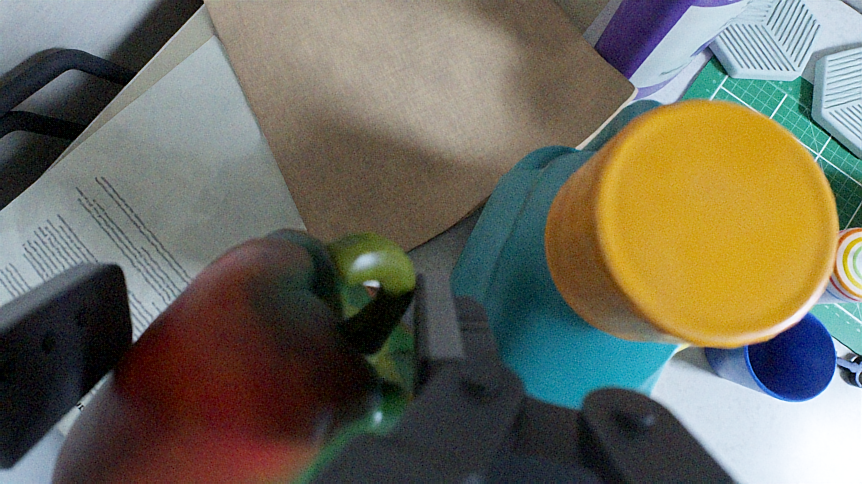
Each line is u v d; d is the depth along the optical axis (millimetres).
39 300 83
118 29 467
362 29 419
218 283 90
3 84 408
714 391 379
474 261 189
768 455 371
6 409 74
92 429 93
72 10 418
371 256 81
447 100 410
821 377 327
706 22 301
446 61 416
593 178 110
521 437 63
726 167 109
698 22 299
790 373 352
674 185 108
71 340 89
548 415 67
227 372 82
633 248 106
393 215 393
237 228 393
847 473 370
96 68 428
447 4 425
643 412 58
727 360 348
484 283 180
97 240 391
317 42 416
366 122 405
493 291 171
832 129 405
